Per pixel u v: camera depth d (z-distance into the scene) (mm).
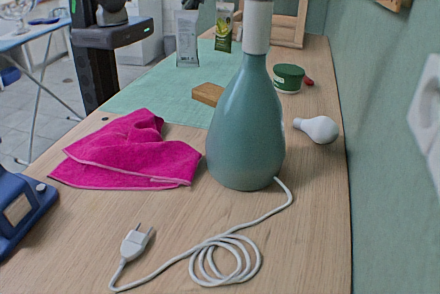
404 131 280
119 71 3163
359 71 556
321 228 401
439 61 157
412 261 200
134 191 457
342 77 768
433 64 165
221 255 366
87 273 333
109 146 492
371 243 309
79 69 1175
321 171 504
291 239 386
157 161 500
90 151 502
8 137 2073
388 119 340
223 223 410
